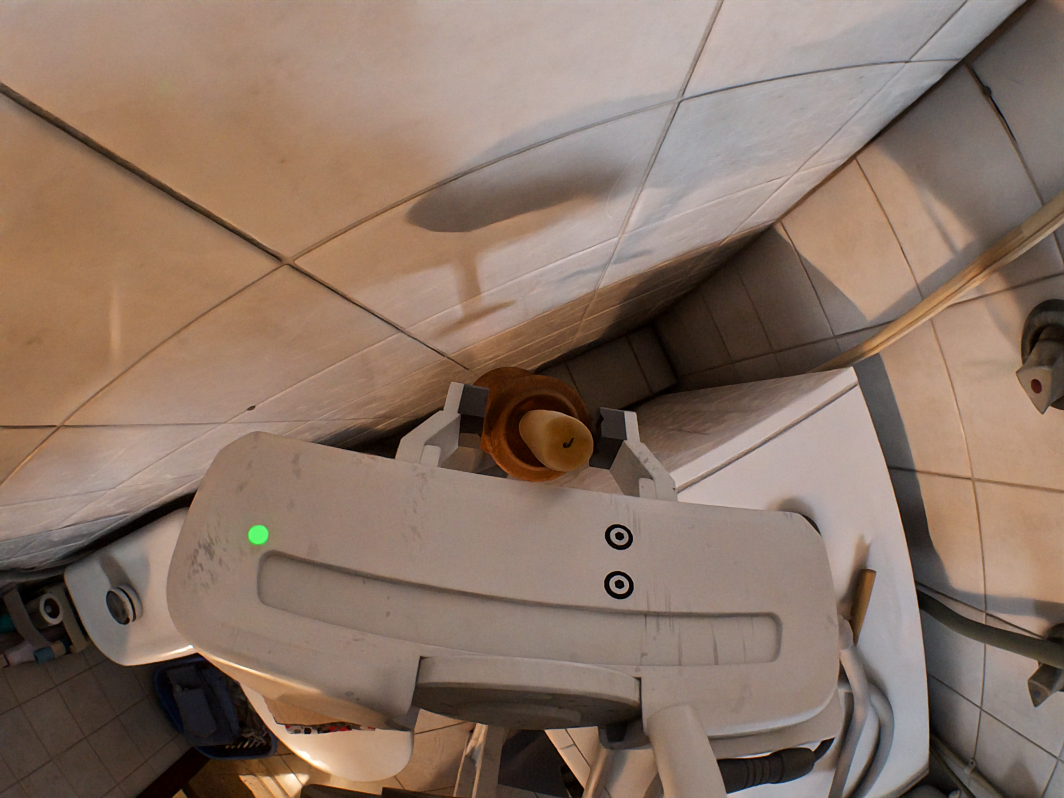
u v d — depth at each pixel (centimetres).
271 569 10.9
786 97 17.0
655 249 38.1
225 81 6.8
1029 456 21.4
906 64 15.5
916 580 40.2
